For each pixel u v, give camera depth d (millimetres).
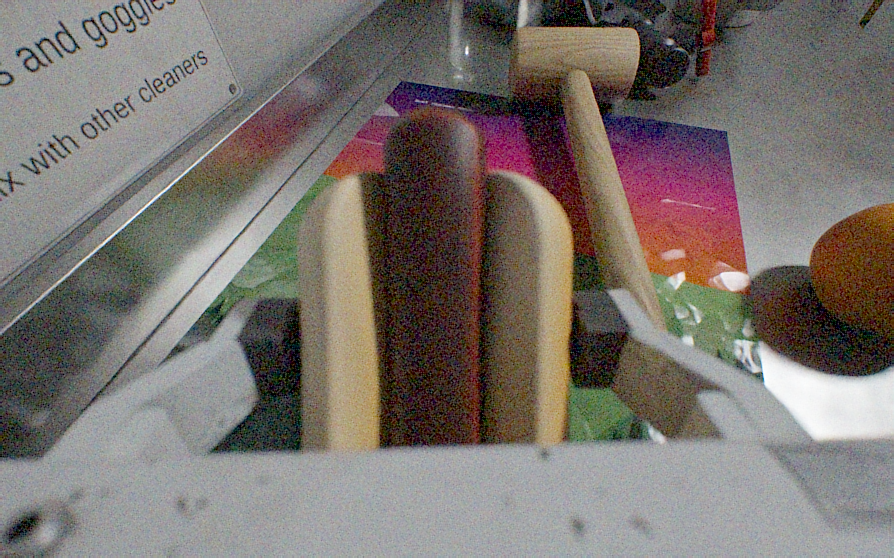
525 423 79
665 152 312
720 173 294
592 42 313
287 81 280
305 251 78
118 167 200
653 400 80
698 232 258
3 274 166
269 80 287
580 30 319
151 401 66
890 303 180
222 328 82
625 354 83
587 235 259
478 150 76
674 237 256
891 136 319
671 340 78
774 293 228
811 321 216
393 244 78
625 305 88
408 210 75
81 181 186
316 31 324
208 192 235
